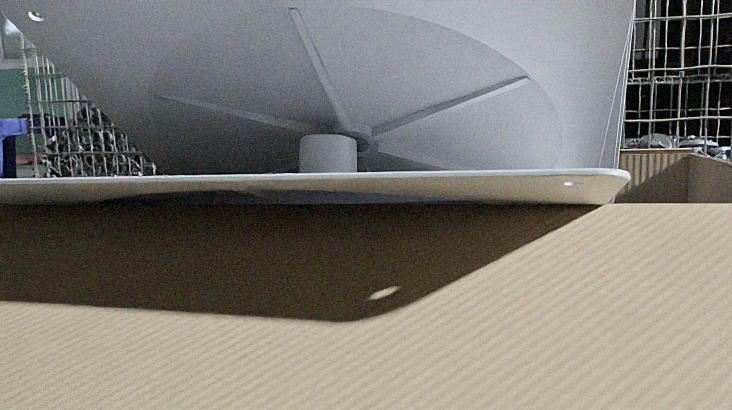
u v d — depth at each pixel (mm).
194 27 399
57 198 387
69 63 448
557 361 264
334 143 470
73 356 299
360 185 303
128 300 330
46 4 394
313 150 471
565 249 324
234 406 263
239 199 439
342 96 465
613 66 392
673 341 266
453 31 381
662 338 268
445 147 514
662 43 7380
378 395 259
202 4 379
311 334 293
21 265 369
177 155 556
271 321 303
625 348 266
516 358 267
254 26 400
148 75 451
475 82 429
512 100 443
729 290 288
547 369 261
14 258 376
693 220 333
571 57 388
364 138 504
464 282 311
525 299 297
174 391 274
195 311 316
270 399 264
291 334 294
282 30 401
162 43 417
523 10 357
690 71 5364
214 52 428
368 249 343
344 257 339
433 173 275
